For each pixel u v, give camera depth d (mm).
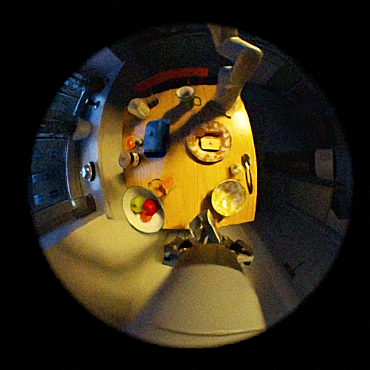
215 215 424
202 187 406
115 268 238
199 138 364
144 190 408
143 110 304
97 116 224
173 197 426
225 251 72
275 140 928
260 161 1022
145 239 582
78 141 248
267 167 1004
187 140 359
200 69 206
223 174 387
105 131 296
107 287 120
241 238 736
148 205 365
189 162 391
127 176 430
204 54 319
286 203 1038
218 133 337
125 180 436
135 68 277
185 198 421
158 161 402
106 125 291
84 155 268
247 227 844
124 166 323
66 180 198
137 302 180
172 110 351
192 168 395
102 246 230
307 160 340
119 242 342
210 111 339
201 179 400
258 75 456
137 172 421
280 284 145
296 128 781
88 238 175
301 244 309
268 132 922
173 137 377
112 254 266
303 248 259
